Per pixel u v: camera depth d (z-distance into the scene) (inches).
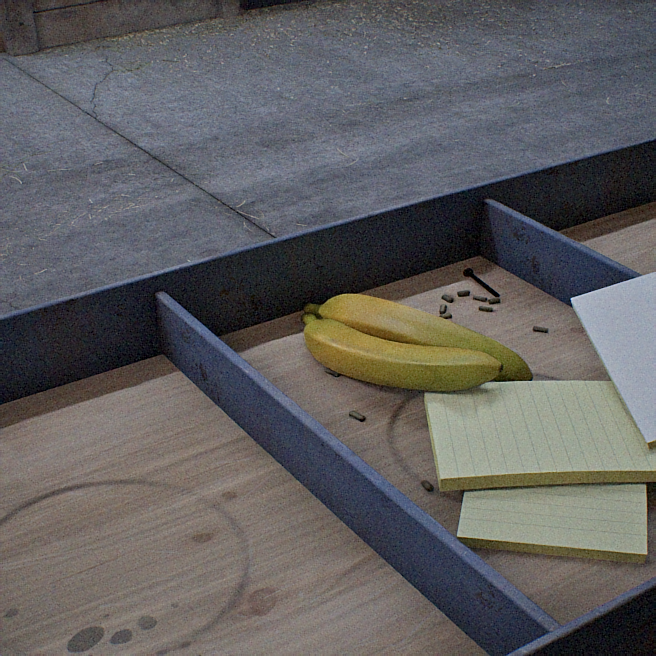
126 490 25.22
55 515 24.45
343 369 28.37
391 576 22.64
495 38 139.44
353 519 23.55
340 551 23.34
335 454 23.05
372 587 22.37
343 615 21.68
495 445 24.98
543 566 22.78
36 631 21.32
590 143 106.85
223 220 92.42
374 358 27.37
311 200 95.64
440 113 114.55
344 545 23.51
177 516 24.41
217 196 96.74
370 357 27.45
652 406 25.37
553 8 153.21
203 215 93.36
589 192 36.43
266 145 107.19
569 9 152.77
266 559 23.16
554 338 30.73
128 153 106.17
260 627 21.42
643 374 26.27
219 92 121.65
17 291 82.32
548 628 18.44
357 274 32.69
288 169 101.79
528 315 31.85
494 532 23.27
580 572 22.58
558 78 124.83
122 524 24.18
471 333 28.31
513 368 28.10
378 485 21.96
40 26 137.01
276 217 92.74
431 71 127.24
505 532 23.25
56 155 106.25
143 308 29.11
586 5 154.89
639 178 37.50
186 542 23.65
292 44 137.83
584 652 18.44
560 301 32.53
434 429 25.75
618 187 37.14
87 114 116.41
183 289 29.49
